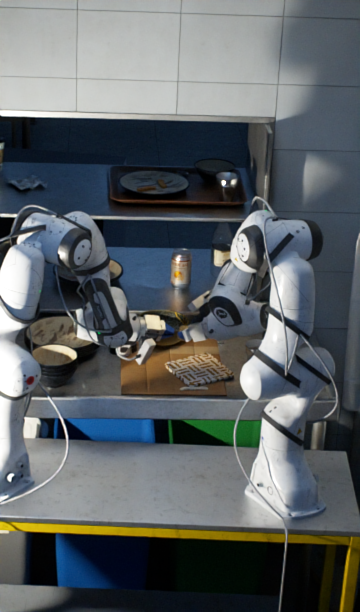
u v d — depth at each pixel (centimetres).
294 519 309.6
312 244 301.8
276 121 372.6
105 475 324.3
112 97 366.9
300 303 296.2
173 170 408.2
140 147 829.5
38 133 847.8
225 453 336.8
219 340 348.4
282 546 429.0
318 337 404.5
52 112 367.5
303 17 359.7
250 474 327.8
